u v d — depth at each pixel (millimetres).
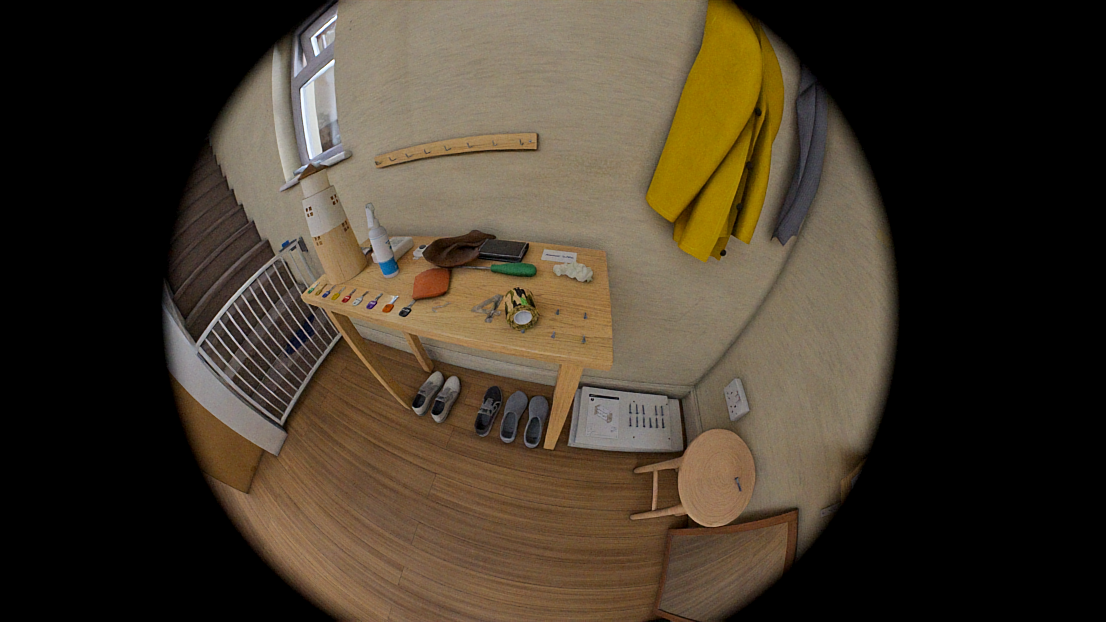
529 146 453
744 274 524
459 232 672
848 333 171
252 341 720
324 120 510
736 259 505
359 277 510
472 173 537
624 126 384
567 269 494
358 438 838
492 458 857
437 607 295
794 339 381
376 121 437
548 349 351
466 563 490
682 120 283
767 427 405
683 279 606
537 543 577
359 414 938
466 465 824
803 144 173
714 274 562
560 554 536
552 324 390
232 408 376
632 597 328
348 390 1033
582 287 467
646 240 562
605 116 379
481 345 369
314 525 409
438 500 690
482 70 339
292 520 360
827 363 233
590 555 521
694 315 680
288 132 467
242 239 760
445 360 1210
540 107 394
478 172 533
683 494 378
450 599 341
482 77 353
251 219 823
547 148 462
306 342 1017
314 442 750
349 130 452
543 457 864
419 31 242
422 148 485
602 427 885
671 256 570
